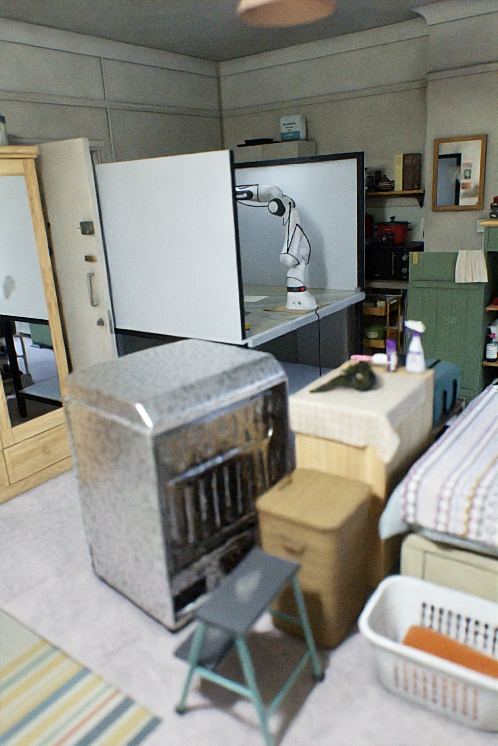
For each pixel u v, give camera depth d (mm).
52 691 2076
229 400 2291
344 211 4237
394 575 2566
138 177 3265
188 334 3385
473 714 1839
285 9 2164
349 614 2239
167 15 3741
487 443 2429
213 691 2037
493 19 3772
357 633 2253
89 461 2401
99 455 2324
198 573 2333
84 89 4213
